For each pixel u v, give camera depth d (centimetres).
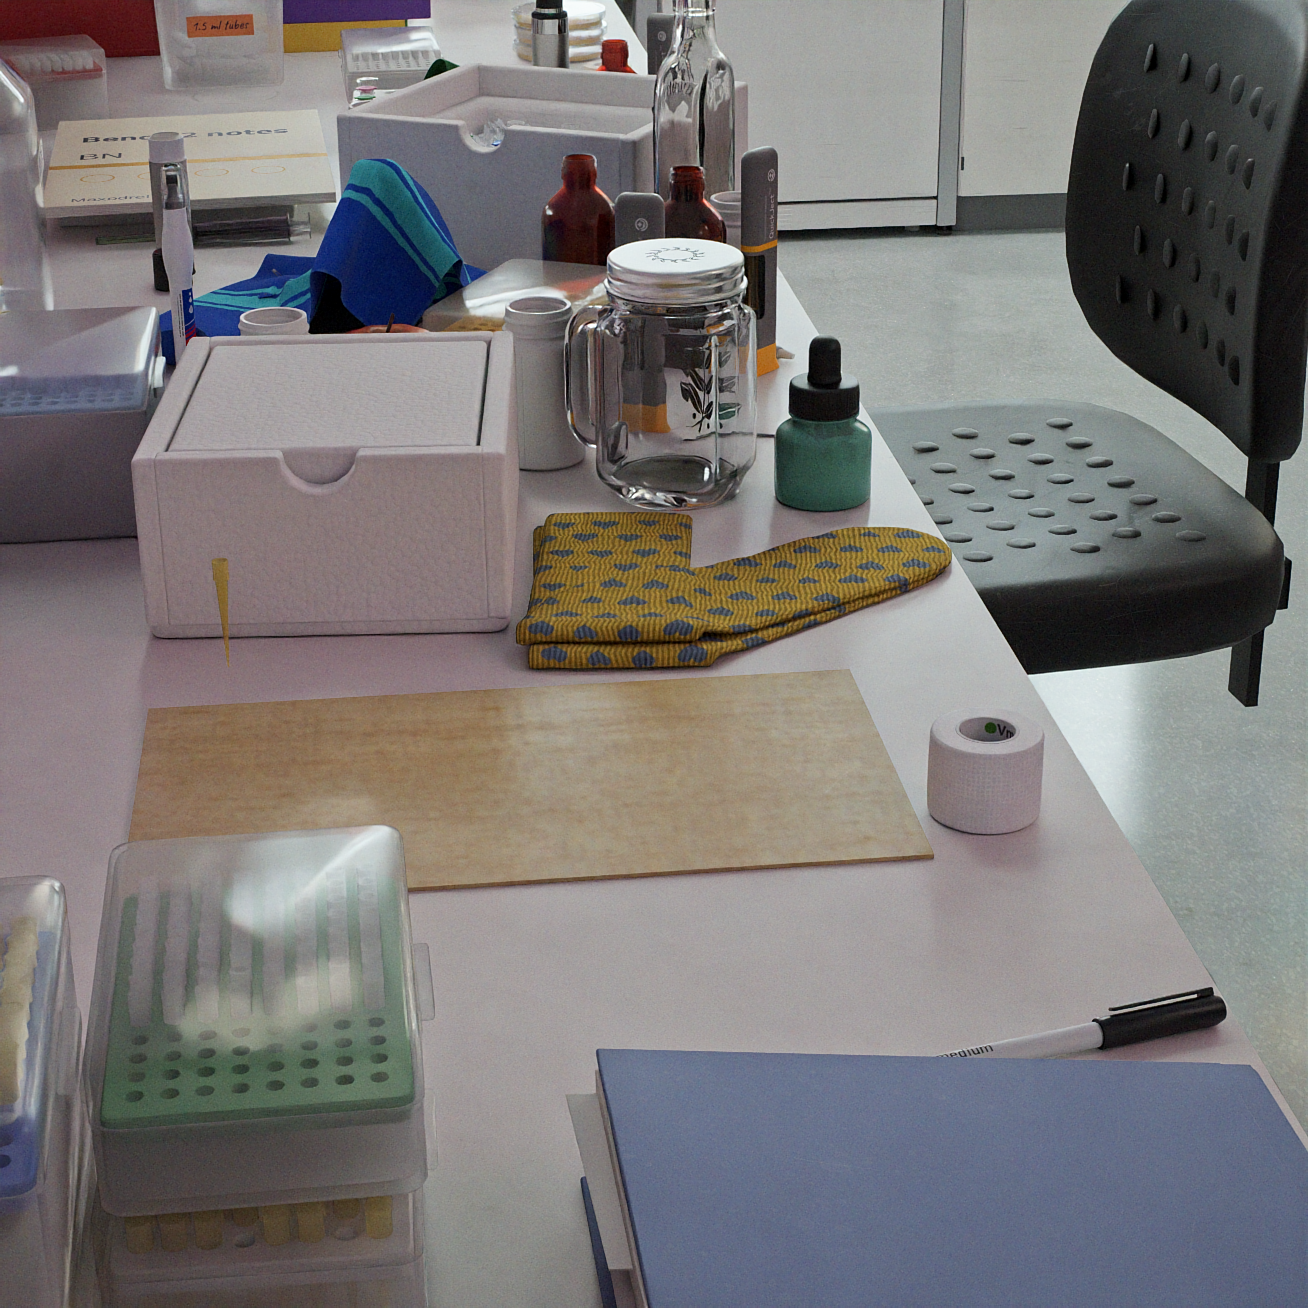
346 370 125.0
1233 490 203.5
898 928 91.9
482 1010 87.1
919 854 96.6
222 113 223.6
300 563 115.1
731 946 90.9
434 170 170.6
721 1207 69.2
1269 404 185.3
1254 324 183.5
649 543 125.5
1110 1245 69.5
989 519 200.0
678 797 101.2
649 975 89.1
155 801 101.3
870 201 532.4
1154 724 316.8
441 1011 87.1
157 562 114.9
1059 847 97.4
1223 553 190.7
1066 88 525.3
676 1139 72.0
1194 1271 68.8
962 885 94.8
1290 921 271.6
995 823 98.1
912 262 517.7
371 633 116.7
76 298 169.4
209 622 116.1
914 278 506.5
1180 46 202.0
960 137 529.0
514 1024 86.3
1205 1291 68.0
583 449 138.0
